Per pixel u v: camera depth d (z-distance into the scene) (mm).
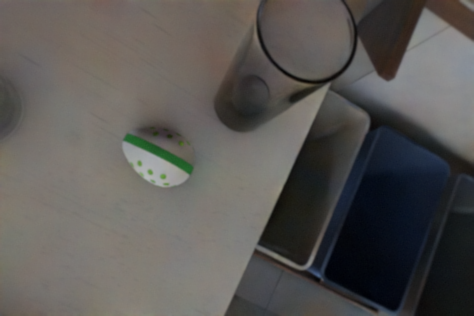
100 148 263
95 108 265
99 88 268
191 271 271
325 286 1170
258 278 1175
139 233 264
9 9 257
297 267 712
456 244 1002
